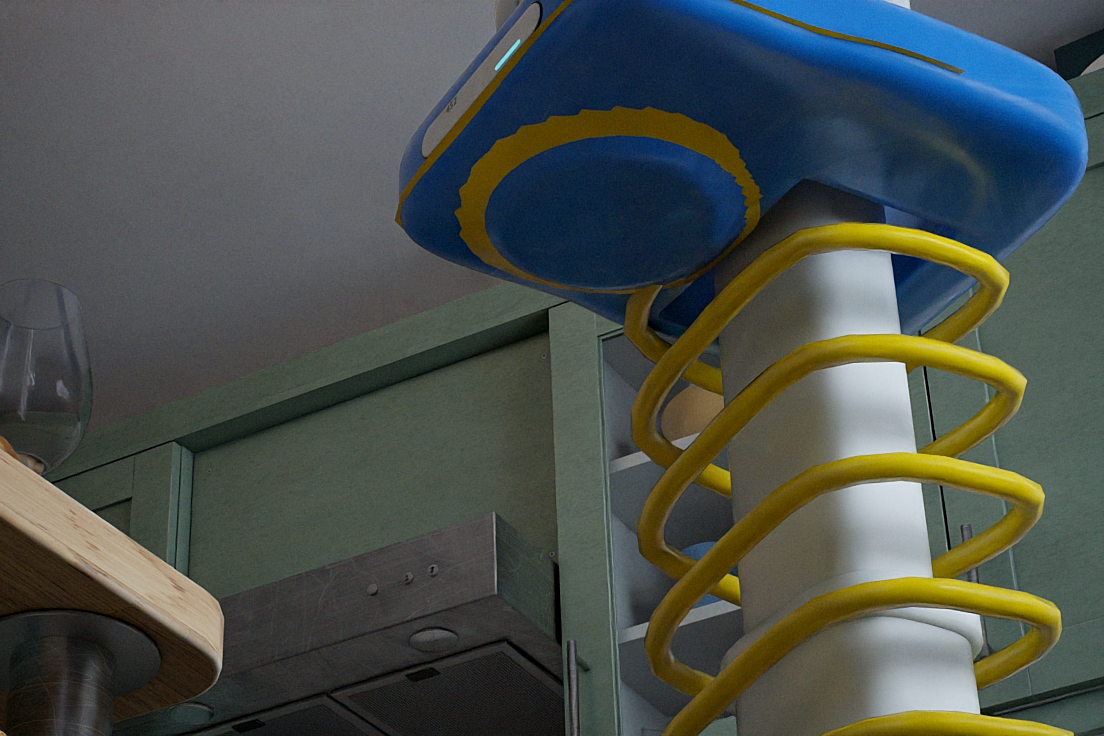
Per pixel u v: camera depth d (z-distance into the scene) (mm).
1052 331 2984
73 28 3320
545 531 3267
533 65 1627
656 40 1599
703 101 1646
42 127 3483
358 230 3699
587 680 3066
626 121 1656
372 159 3565
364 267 3774
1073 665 2757
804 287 1720
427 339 3462
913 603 1515
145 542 3552
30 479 1381
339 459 3507
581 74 1624
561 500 3219
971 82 1665
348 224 3686
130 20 3311
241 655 3159
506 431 3380
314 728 3266
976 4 3341
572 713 2999
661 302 1825
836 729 1475
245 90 3434
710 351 1888
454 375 3475
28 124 3477
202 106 3458
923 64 1648
